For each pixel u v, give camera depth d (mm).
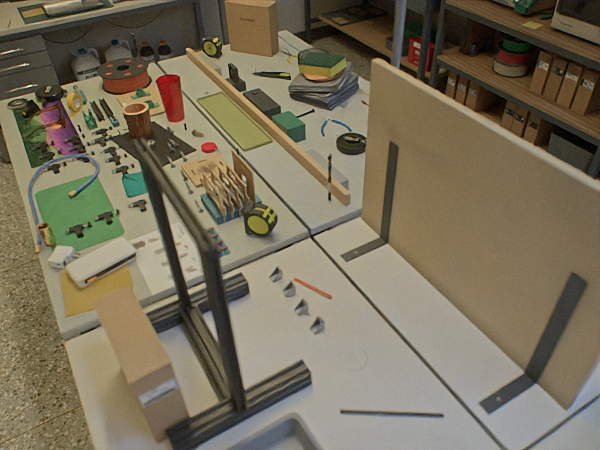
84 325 1161
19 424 1819
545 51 2539
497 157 905
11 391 1919
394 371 1064
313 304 1205
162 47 3473
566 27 2379
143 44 3451
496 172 920
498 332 1080
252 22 2152
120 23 3497
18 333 2122
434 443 948
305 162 1565
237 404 940
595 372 1048
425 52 3103
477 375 1051
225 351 832
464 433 960
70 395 1899
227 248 1325
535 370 1016
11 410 1861
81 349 1129
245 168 1380
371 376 1057
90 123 1790
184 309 1147
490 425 970
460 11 2777
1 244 2538
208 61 2123
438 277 1201
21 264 2427
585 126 2401
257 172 1591
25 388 1927
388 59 4028
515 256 955
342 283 1252
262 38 2181
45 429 1802
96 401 1033
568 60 2454
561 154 2632
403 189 1196
